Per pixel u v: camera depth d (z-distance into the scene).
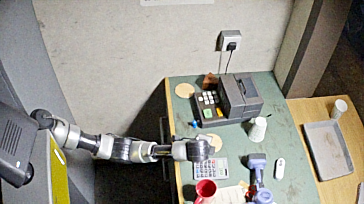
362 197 1.063
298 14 1.238
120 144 1.046
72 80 1.482
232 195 1.147
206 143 0.940
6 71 0.843
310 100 1.488
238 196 1.144
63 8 1.133
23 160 0.561
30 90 1.069
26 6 0.998
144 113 1.787
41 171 0.720
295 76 1.345
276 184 1.179
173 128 1.348
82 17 1.190
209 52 1.460
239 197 1.141
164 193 2.106
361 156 1.259
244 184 1.178
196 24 1.312
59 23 1.190
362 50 3.364
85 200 1.792
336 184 1.167
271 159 1.258
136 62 1.449
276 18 1.329
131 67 1.472
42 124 0.873
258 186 1.107
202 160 0.921
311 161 1.251
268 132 1.351
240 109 1.278
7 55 0.849
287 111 1.435
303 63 1.277
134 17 1.237
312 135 1.339
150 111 1.779
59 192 0.763
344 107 1.354
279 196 1.143
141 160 1.027
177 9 1.234
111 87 1.567
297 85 1.402
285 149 1.292
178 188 1.161
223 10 1.266
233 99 1.274
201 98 1.384
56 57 1.341
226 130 1.351
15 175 0.532
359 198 1.063
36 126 0.629
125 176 2.178
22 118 0.602
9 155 0.533
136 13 1.222
